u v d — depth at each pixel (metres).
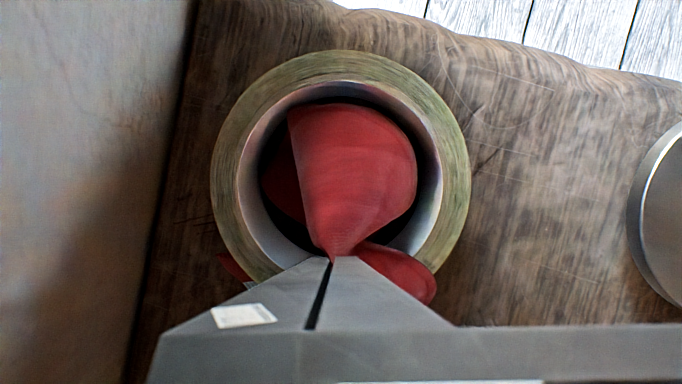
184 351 0.065
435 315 0.075
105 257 0.213
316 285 0.104
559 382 0.055
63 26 0.148
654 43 1.017
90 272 0.202
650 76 0.255
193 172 0.250
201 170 0.250
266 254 0.201
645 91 0.248
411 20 0.249
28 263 0.157
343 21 0.248
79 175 0.176
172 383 0.062
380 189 0.179
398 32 0.245
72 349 0.201
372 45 0.244
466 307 0.257
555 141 0.248
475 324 0.258
